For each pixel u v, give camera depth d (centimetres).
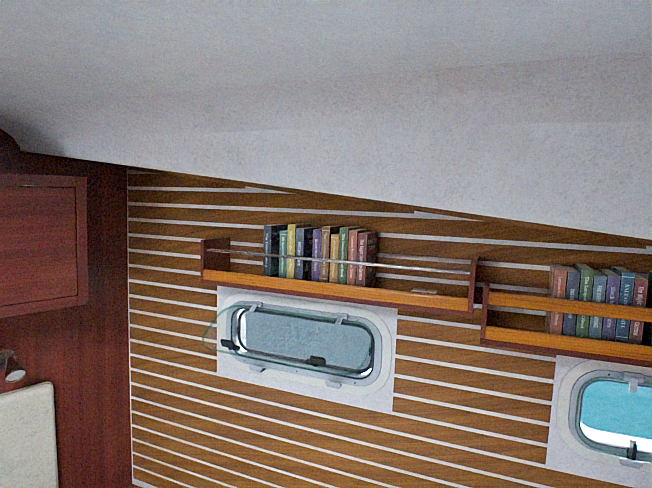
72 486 150.8
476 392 115.2
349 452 131.1
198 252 147.3
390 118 77.1
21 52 63.7
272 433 141.4
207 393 150.6
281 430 139.9
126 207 158.9
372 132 80.5
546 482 109.9
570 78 59.0
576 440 106.4
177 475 159.2
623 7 40.4
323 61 60.9
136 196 156.3
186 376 153.7
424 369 120.2
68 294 120.0
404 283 120.5
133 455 167.5
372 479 128.8
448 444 119.5
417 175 81.7
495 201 78.3
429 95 69.7
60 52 63.1
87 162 146.4
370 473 128.9
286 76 68.6
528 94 64.3
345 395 130.5
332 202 127.0
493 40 50.1
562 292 95.9
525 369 109.9
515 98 65.7
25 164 131.7
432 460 121.6
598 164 67.7
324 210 128.6
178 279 151.6
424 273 118.2
